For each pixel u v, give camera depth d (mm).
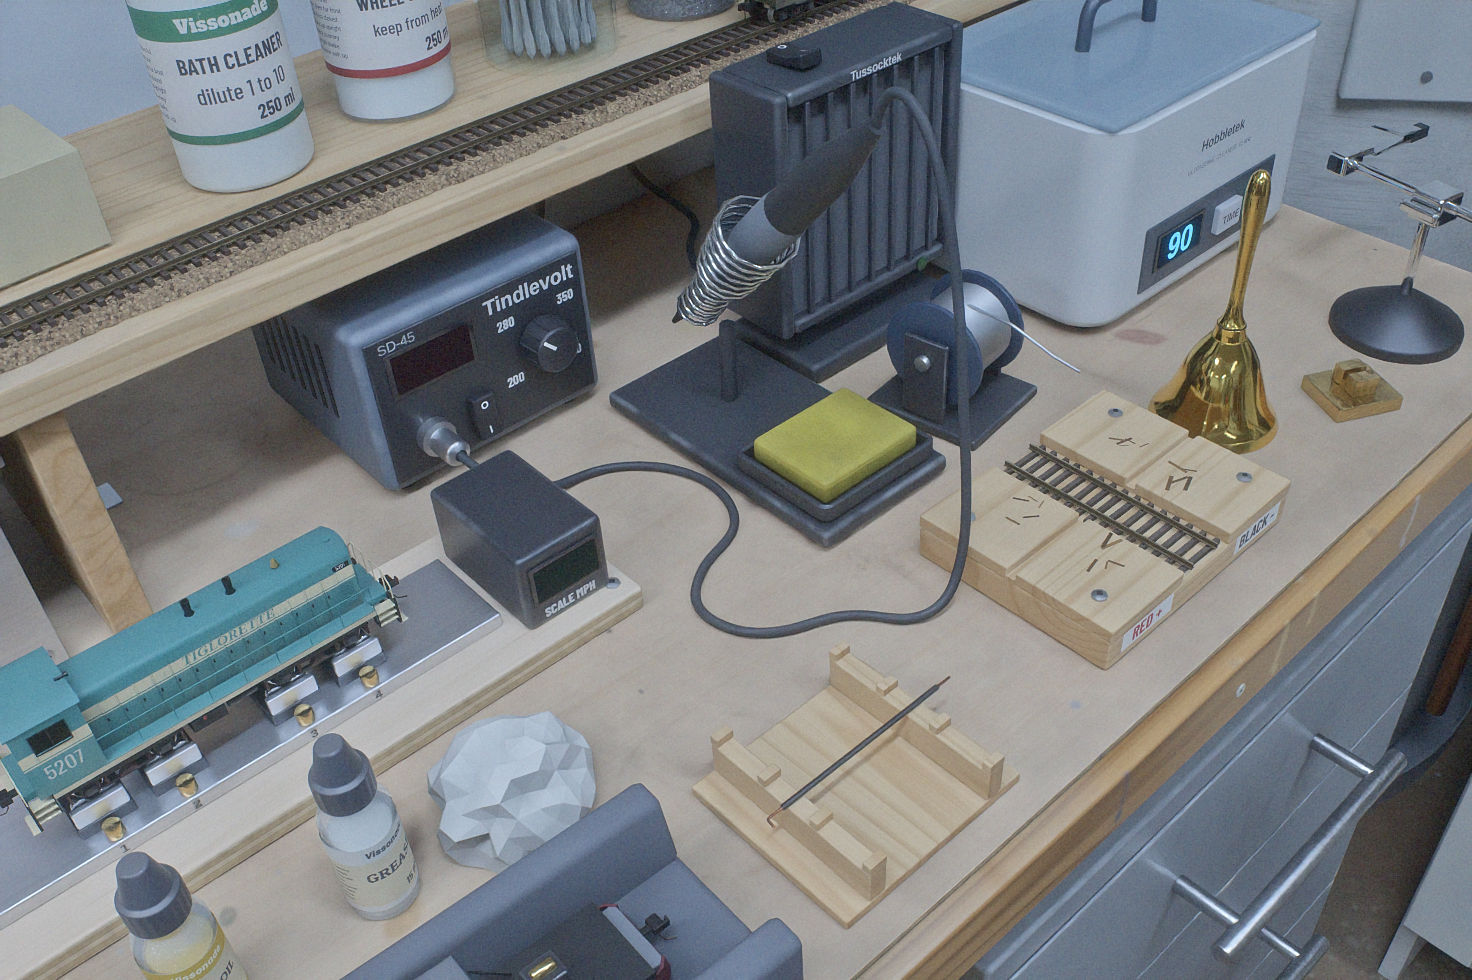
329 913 462
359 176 585
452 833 459
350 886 445
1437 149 948
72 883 459
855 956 440
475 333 615
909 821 474
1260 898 642
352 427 622
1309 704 677
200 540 620
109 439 687
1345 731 766
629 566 592
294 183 598
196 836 474
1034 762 498
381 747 503
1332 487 609
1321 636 651
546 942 413
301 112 598
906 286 739
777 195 547
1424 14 880
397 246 567
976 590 569
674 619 565
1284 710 650
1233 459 592
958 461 637
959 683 530
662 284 777
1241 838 709
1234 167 721
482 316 613
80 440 687
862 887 448
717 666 543
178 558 611
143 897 385
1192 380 630
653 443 660
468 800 462
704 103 648
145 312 517
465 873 472
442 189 585
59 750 439
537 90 664
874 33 649
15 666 447
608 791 497
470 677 528
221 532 624
